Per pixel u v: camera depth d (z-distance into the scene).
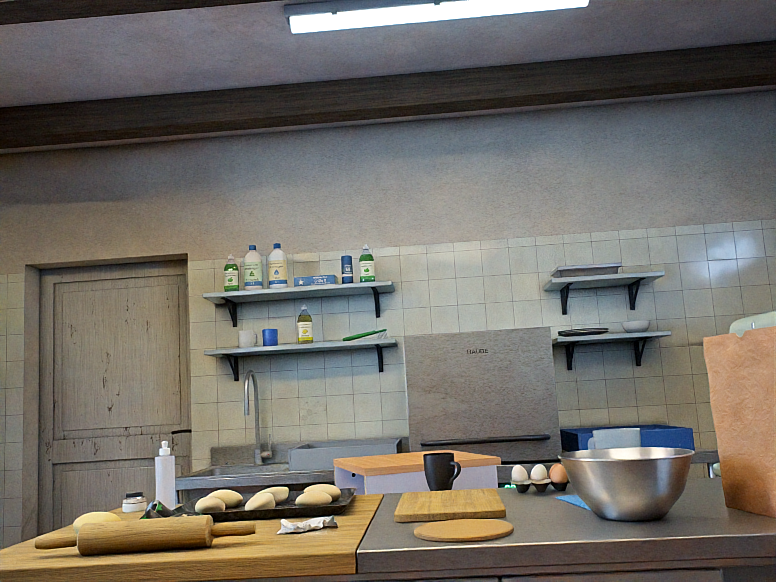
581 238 4.010
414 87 3.545
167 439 4.202
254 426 3.998
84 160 4.276
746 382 1.448
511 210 4.060
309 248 4.112
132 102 3.636
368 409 3.967
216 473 3.806
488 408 3.234
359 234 4.103
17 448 4.074
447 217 4.080
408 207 4.104
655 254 3.971
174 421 4.222
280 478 3.218
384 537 1.408
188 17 2.940
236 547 1.398
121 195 4.232
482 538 1.319
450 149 4.131
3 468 4.064
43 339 4.333
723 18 3.212
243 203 4.174
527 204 4.058
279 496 1.921
